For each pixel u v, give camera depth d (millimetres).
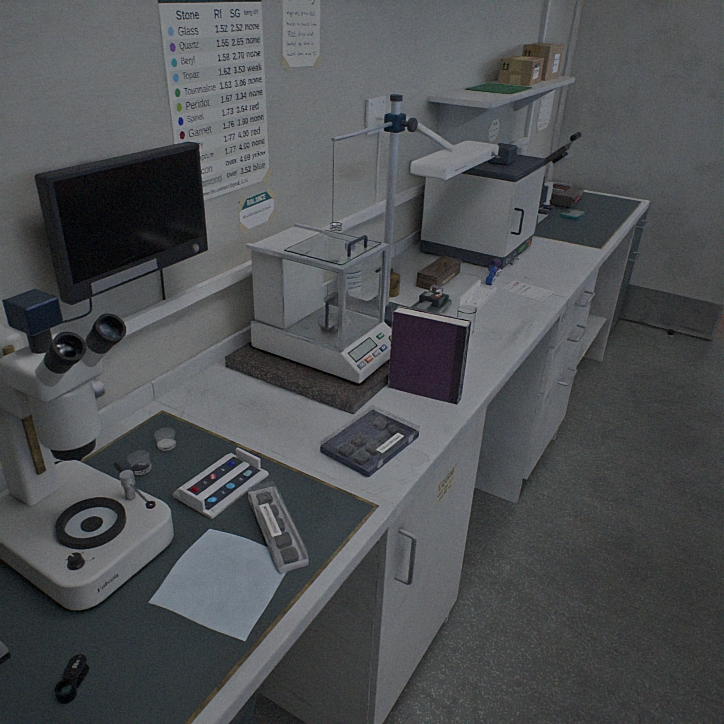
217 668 884
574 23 3300
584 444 2795
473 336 1767
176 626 940
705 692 1806
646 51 3273
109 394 1350
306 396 1476
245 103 1447
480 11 2350
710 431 2909
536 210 2329
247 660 896
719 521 2405
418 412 1439
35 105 1041
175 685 860
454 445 1388
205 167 1398
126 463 1255
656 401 3113
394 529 1249
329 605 1419
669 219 3536
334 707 1587
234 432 1354
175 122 1293
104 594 962
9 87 998
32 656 891
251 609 968
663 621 2009
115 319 838
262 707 1730
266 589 1001
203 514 1138
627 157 3519
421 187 2296
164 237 1243
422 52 2071
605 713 1744
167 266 1273
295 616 961
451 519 1602
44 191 1014
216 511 1133
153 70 1215
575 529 2346
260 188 1578
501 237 2137
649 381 3275
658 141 3409
